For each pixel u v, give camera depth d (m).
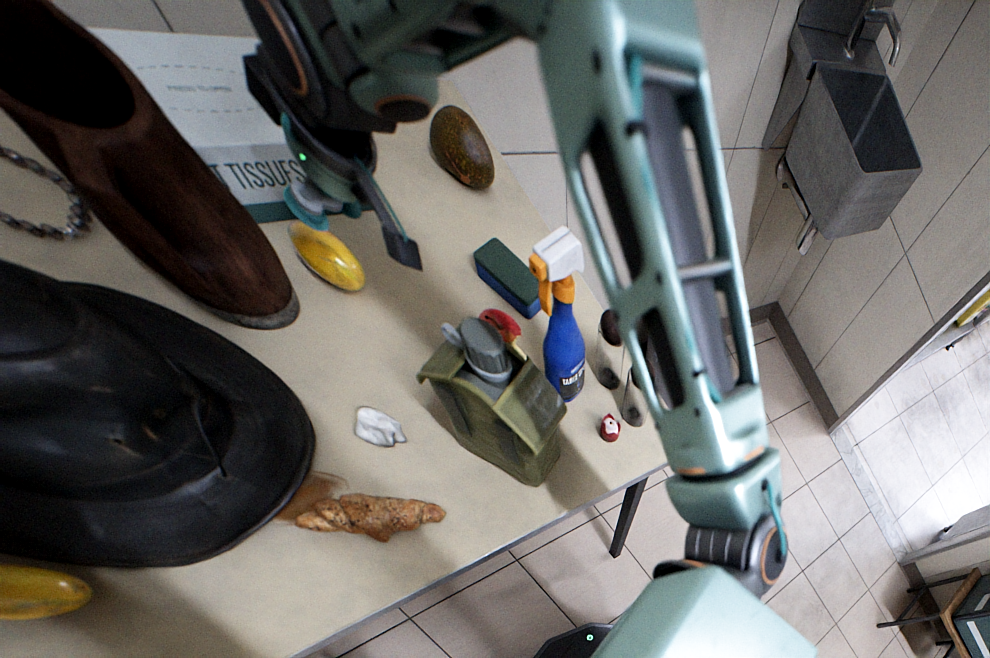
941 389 2.550
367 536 0.465
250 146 0.388
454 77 0.553
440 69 0.241
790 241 1.392
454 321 0.526
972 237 1.161
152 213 0.320
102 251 0.377
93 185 0.279
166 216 0.324
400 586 0.478
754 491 0.284
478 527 0.525
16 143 0.356
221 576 0.403
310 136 0.294
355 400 0.468
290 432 0.427
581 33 0.144
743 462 0.269
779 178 1.093
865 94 0.940
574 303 0.613
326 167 0.319
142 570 0.377
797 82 0.851
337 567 0.450
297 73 0.253
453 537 0.510
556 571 1.246
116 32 0.347
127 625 0.371
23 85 0.282
